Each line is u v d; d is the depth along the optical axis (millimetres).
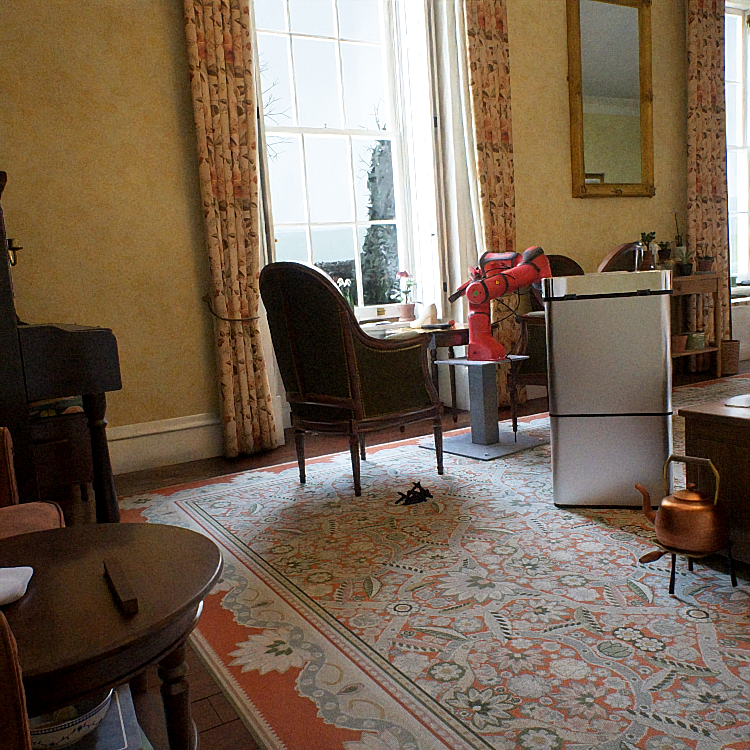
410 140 4796
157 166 3708
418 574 2166
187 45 3593
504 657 1665
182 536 1233
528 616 1854
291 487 3211
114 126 3594
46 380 2134
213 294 3767
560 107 4989
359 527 2620
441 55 4551
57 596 1018
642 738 1349
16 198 3408
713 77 5460
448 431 4145
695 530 1849
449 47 4493
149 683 1674
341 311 2824
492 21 4448
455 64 4530
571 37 4938
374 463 3532
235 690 1608
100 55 3539
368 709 1500
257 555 2416
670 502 1910
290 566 2299
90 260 3586
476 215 4557
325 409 2977
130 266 3681
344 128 4738
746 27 6594
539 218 4973
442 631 1807
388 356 2959
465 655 1685
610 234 5315
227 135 3701
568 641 1716
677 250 5507
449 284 4778
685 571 2057
